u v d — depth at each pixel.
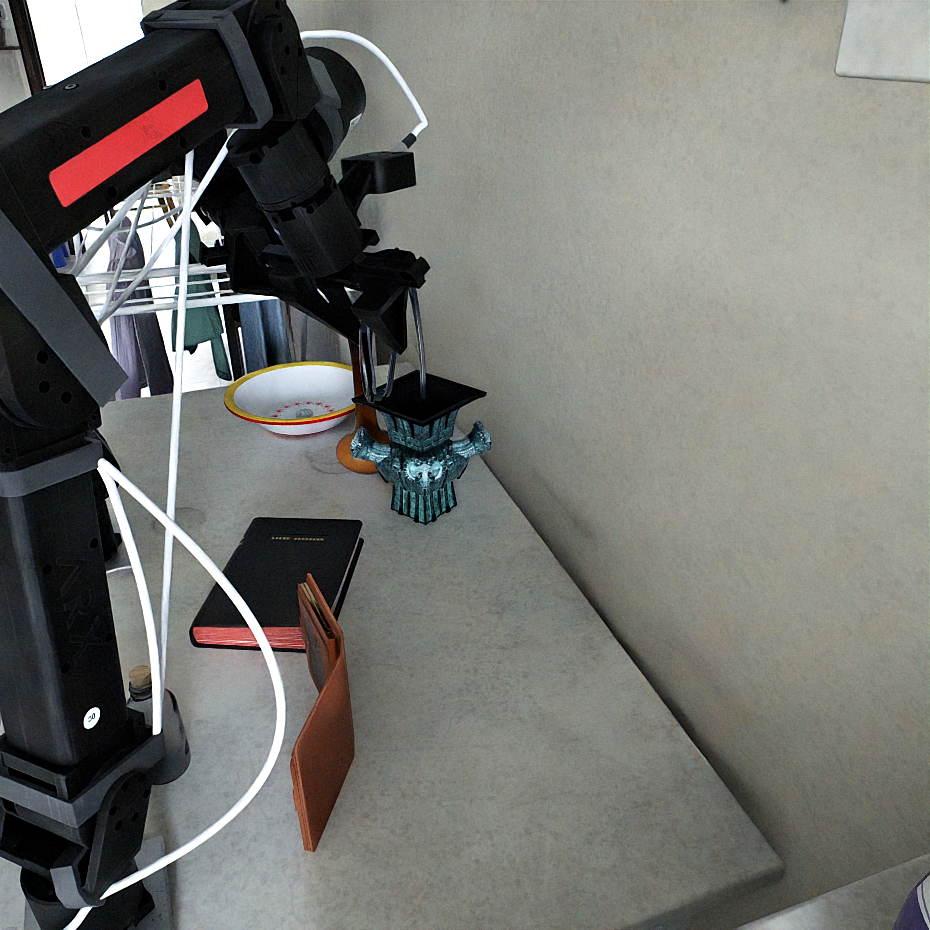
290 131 0.520
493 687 0.695
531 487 0.947
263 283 0.727
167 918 0.506
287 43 0.479
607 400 0.722
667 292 0.599
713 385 0.563
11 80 4.542
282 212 0.559
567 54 0.687
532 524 0.965
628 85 0.603
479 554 0.871
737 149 0.497
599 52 0.636
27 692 0.420
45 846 0.477
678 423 0.615
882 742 0.460
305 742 0.517
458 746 0.639
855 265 0.422
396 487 0.935
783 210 0.467
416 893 0.530
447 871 0.544
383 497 0.978
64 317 0.353
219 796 0.599
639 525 0.703
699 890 0.530
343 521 0.885
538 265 0.821
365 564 0.857
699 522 0.609
